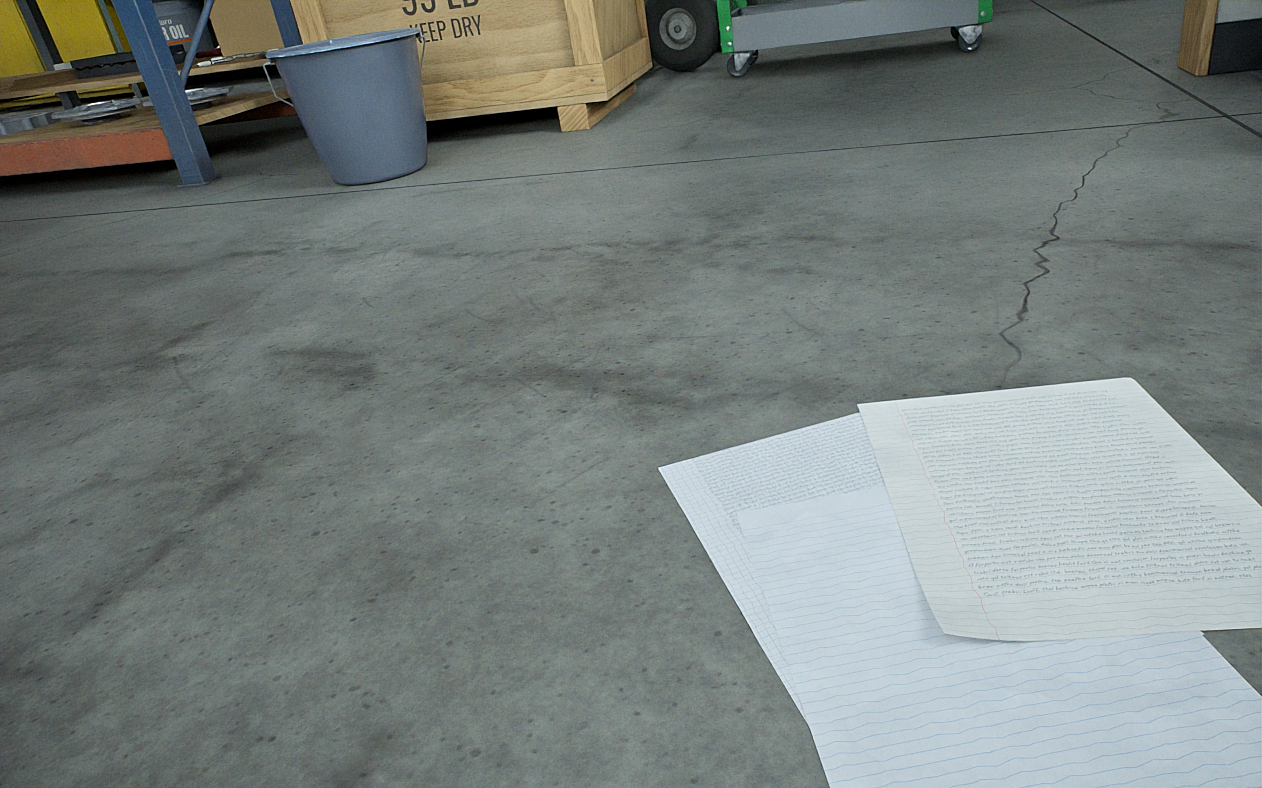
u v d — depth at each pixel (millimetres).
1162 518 535
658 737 439
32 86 3003
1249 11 1584
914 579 515
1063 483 578
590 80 1974
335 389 885
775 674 466
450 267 1206
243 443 803
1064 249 955
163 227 1711
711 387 775
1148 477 573
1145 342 740
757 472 642
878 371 759
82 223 1860
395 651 523
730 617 510
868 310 879
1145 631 455
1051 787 385
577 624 523
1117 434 622
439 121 2455
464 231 1367
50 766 478
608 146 1817
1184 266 870
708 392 768
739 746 428
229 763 462
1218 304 785
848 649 473
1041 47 2208
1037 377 712
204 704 504
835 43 2847
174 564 639
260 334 1067
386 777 440
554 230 1301
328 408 847
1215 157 1179
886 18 2269
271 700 500
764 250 1088
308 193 1815
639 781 417
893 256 1008
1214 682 422
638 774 421
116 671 541
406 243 1351
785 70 2452
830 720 433
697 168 1531
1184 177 1121
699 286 1006
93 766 474
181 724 493
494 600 553
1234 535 512
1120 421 636
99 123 2345
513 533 616
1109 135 1356
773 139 1660
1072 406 664
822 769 409
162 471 775
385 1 1994
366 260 1297
